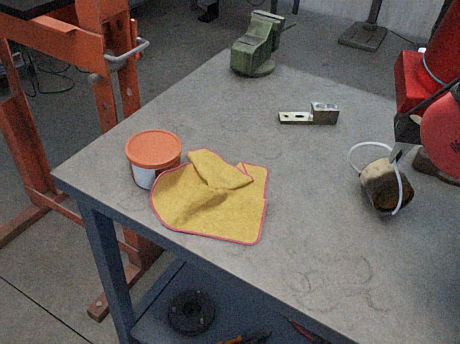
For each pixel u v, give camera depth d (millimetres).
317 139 955
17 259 1697
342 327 609
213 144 924
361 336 599
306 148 928
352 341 598
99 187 805
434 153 433
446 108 393
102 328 1492
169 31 3459
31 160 1765
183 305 1341
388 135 980
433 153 434
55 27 981
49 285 1613
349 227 756
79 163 855
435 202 816
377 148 940
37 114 2474
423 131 431
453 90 380
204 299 1361
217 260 688
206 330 1308
